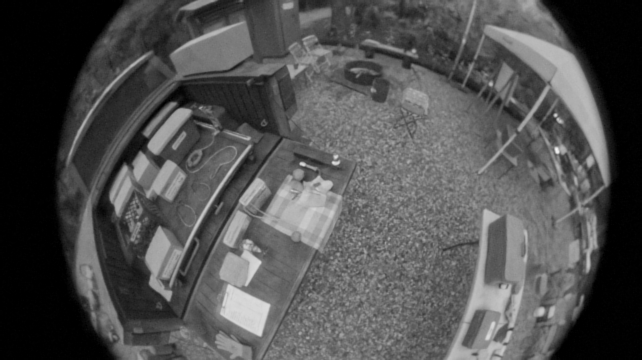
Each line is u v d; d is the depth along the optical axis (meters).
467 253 1.583
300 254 0.903
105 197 0.623
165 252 0.644
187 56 0.805
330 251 1.691
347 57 3.879
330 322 1.339
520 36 0.868
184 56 0.807
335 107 2.730
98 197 0.476
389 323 1.305
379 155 2.240
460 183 2.032
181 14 1.166
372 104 2.775
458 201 1.917
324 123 2.534
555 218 1.491
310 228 0.969
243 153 1.105
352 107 2.727
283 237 0.944
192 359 0.860
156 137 0.913
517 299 0.650
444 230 1.745
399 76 3.390
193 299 0.714
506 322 0.577
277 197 1.059
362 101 2.816
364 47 4.085
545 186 1.825
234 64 0.891
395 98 2.902
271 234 0.954
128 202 0.636
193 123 1.097
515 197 1.896
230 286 0.784
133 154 0.929
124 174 0.724
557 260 1.118
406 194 1.977
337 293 1.488
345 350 1.180
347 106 2.731
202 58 0.811
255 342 0.637
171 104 1.041
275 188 1.091
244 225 0.930
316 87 3.046
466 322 0.688
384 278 1.542
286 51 3.886
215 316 0.685
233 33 0.719
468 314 0.713
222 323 0.669
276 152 1.235
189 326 0.519
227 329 0.652
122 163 0.808
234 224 0.907
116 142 0.721
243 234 0.937
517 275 0.601
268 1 2.366
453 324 1.196
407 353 1.103
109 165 0.596
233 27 0.685
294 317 1.359
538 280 1.077
